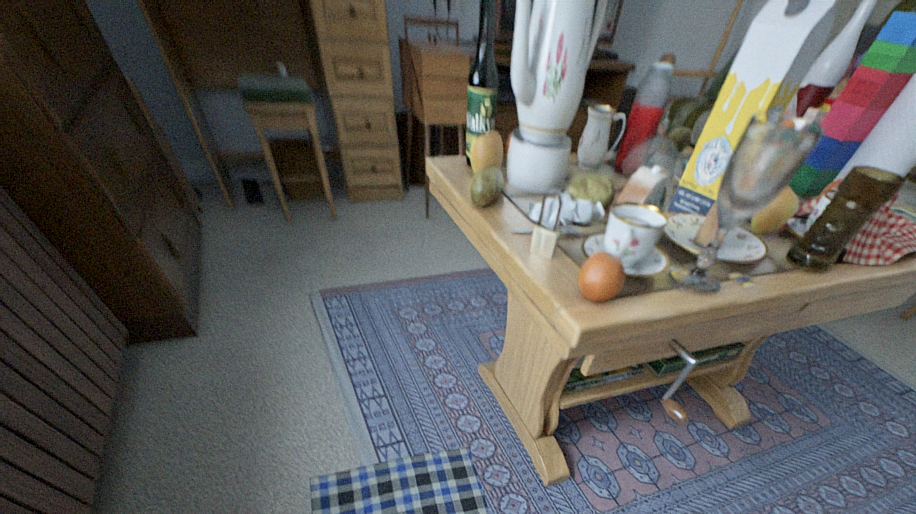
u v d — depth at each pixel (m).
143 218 1.056
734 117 0.551
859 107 0.684
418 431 1.066
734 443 1.142
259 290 1.424
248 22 1.591
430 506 0.923
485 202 0.606
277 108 1.437
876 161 0.718
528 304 0.535
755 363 1.399
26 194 0.844
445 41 1.635
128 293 1.070
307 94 1.446
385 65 1.579
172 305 1.137
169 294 1.110
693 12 2.157
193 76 1.655
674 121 2.036
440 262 1.667
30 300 0.770
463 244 1.789
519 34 0.511
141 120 1.267
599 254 0.436
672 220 0.615
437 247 1.749
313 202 1.927
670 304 0.485
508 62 1.703
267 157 1.552
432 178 0.744
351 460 0.996
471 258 1.713
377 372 1.197
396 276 1.566
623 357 0.590
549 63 0.544
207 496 0.900
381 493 0.934
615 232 0.481
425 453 1.018
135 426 1.003
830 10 0.465
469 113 0.665
